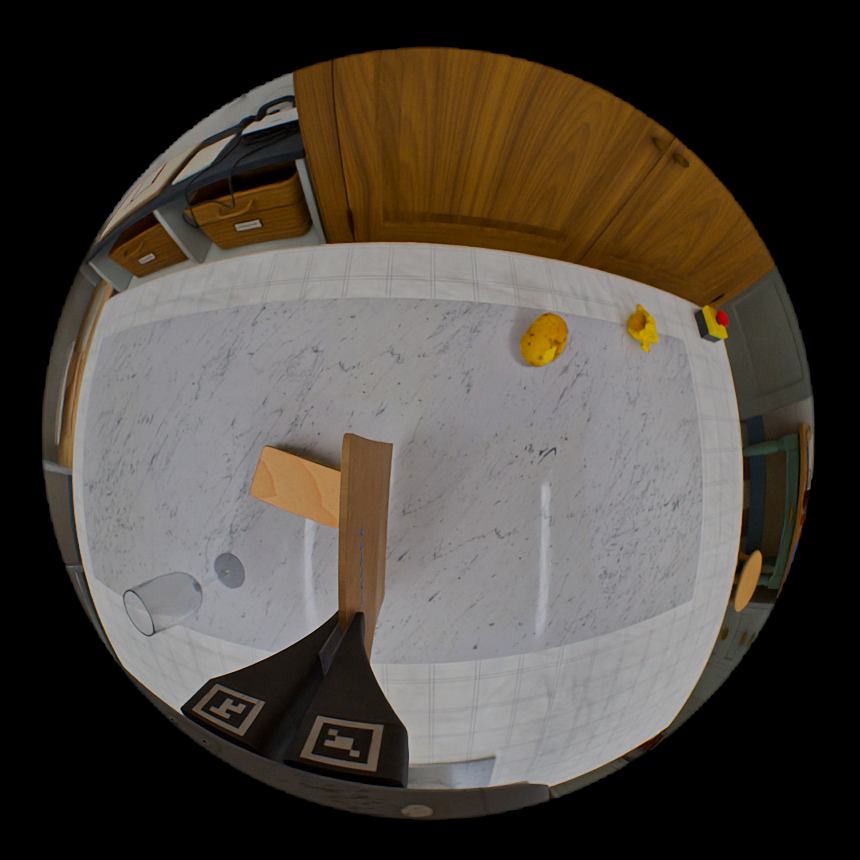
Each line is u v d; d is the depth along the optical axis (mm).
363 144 383
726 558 447
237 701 51
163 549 369
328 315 448
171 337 422
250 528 392
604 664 398
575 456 446
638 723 370
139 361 410
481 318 467
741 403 1291
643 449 458
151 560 362
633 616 413
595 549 427
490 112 308
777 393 933
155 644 331
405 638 387
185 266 791
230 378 422
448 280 476
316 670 86
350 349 443
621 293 508
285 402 424
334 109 288
